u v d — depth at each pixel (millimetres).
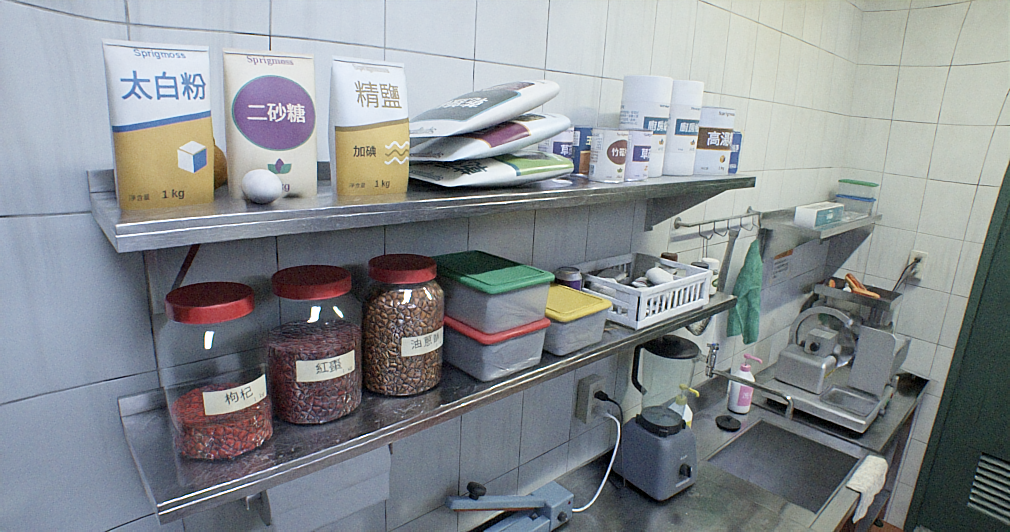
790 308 2688
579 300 1203
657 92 1272
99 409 797
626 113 1306
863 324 2611
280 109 728
